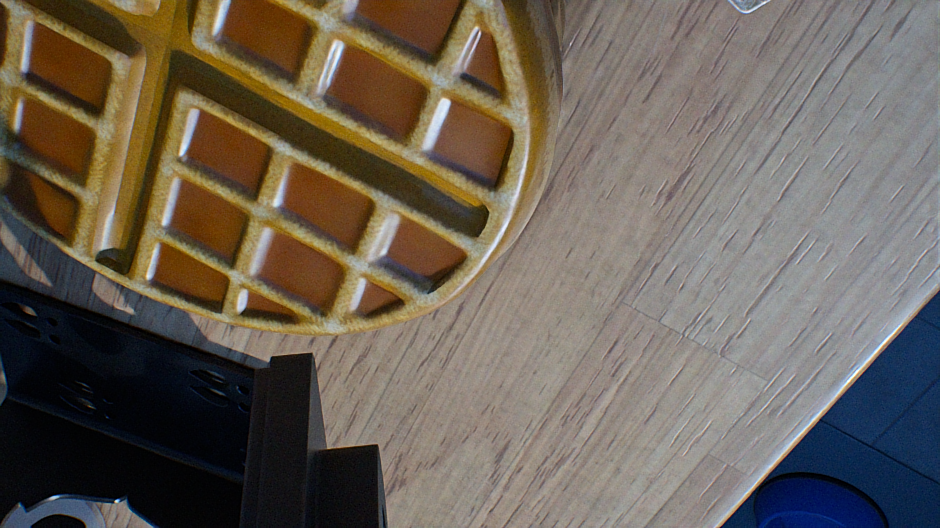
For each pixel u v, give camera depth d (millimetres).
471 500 517
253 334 501
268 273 417
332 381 502
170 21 374
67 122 407
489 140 360
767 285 411
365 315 413
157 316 513
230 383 515
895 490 1833
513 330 456
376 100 363
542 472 494
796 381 429
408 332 474
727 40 366
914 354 1693
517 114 349
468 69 347
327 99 368
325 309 418
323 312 418
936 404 1728
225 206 406
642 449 470
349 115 368
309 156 381
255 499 185
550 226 424
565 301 441
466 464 506
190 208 412
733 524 1976
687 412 453
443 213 380
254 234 406
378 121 367
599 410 466
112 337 522
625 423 465
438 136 363
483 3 332
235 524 538
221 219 410
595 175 407
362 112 367
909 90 357
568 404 469
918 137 365
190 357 514
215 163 397
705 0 361
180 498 543
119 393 542
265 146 386
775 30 360
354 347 487
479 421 489
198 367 516
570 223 421
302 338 493
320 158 380
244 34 365
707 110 381
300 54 362
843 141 373
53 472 547
